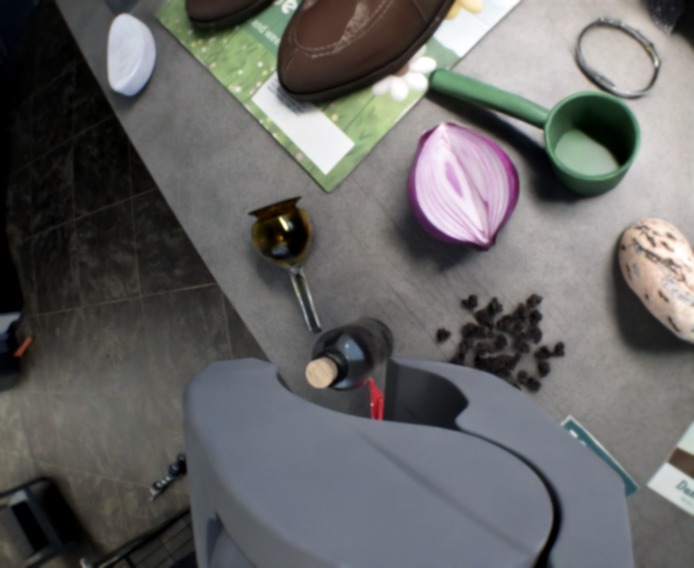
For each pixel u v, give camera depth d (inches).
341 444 2.79
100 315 65.61
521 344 10.40
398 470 2.47
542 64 10.35
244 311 13.68
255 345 54.67
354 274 12.36
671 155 9.16
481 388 3.92
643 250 8.36
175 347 59.56
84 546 71.34
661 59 9.09
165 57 15.02
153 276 60.94
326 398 12.70
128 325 63.10
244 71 13.50
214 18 13.04
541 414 3.28
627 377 9.67
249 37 13.45
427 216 9.39
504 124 10.80
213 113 14.12
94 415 67.11
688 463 8.81
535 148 10.52
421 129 11.62
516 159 10.71
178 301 59.20
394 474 2.43
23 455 78.06
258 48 13.31
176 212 14.68
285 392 3.68
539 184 10.51
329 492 2.22
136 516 64.40
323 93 11.77
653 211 9.41
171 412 60.21
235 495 2.16
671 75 9.02
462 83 10.24
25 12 79.07
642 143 9.45
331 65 11.03
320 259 12.72
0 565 90.68
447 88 10.56
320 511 2.04
